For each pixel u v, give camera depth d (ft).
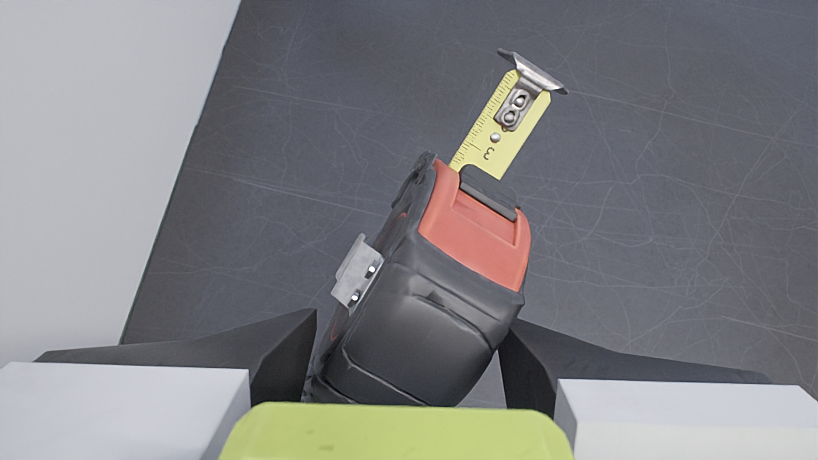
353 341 0.393
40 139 0.794
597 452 0.258
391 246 0.466
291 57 1.356
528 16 1.417
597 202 1.214
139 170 1.067
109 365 0.288
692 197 1.221
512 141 0.575
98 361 0.308
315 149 1.256
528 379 0.356
